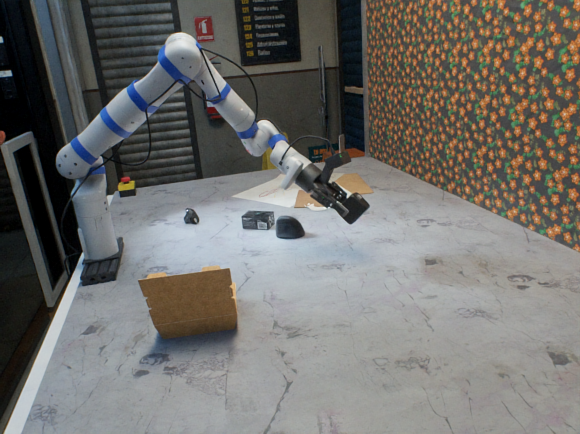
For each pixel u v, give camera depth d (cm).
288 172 119.2
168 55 104.4
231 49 386.7
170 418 74.1
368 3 212.1
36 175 257.8
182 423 72.8
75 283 124.8
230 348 90.8
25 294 218.8
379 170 210.8
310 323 96.9
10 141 226.6
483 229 136.7
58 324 105.1
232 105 117.9
